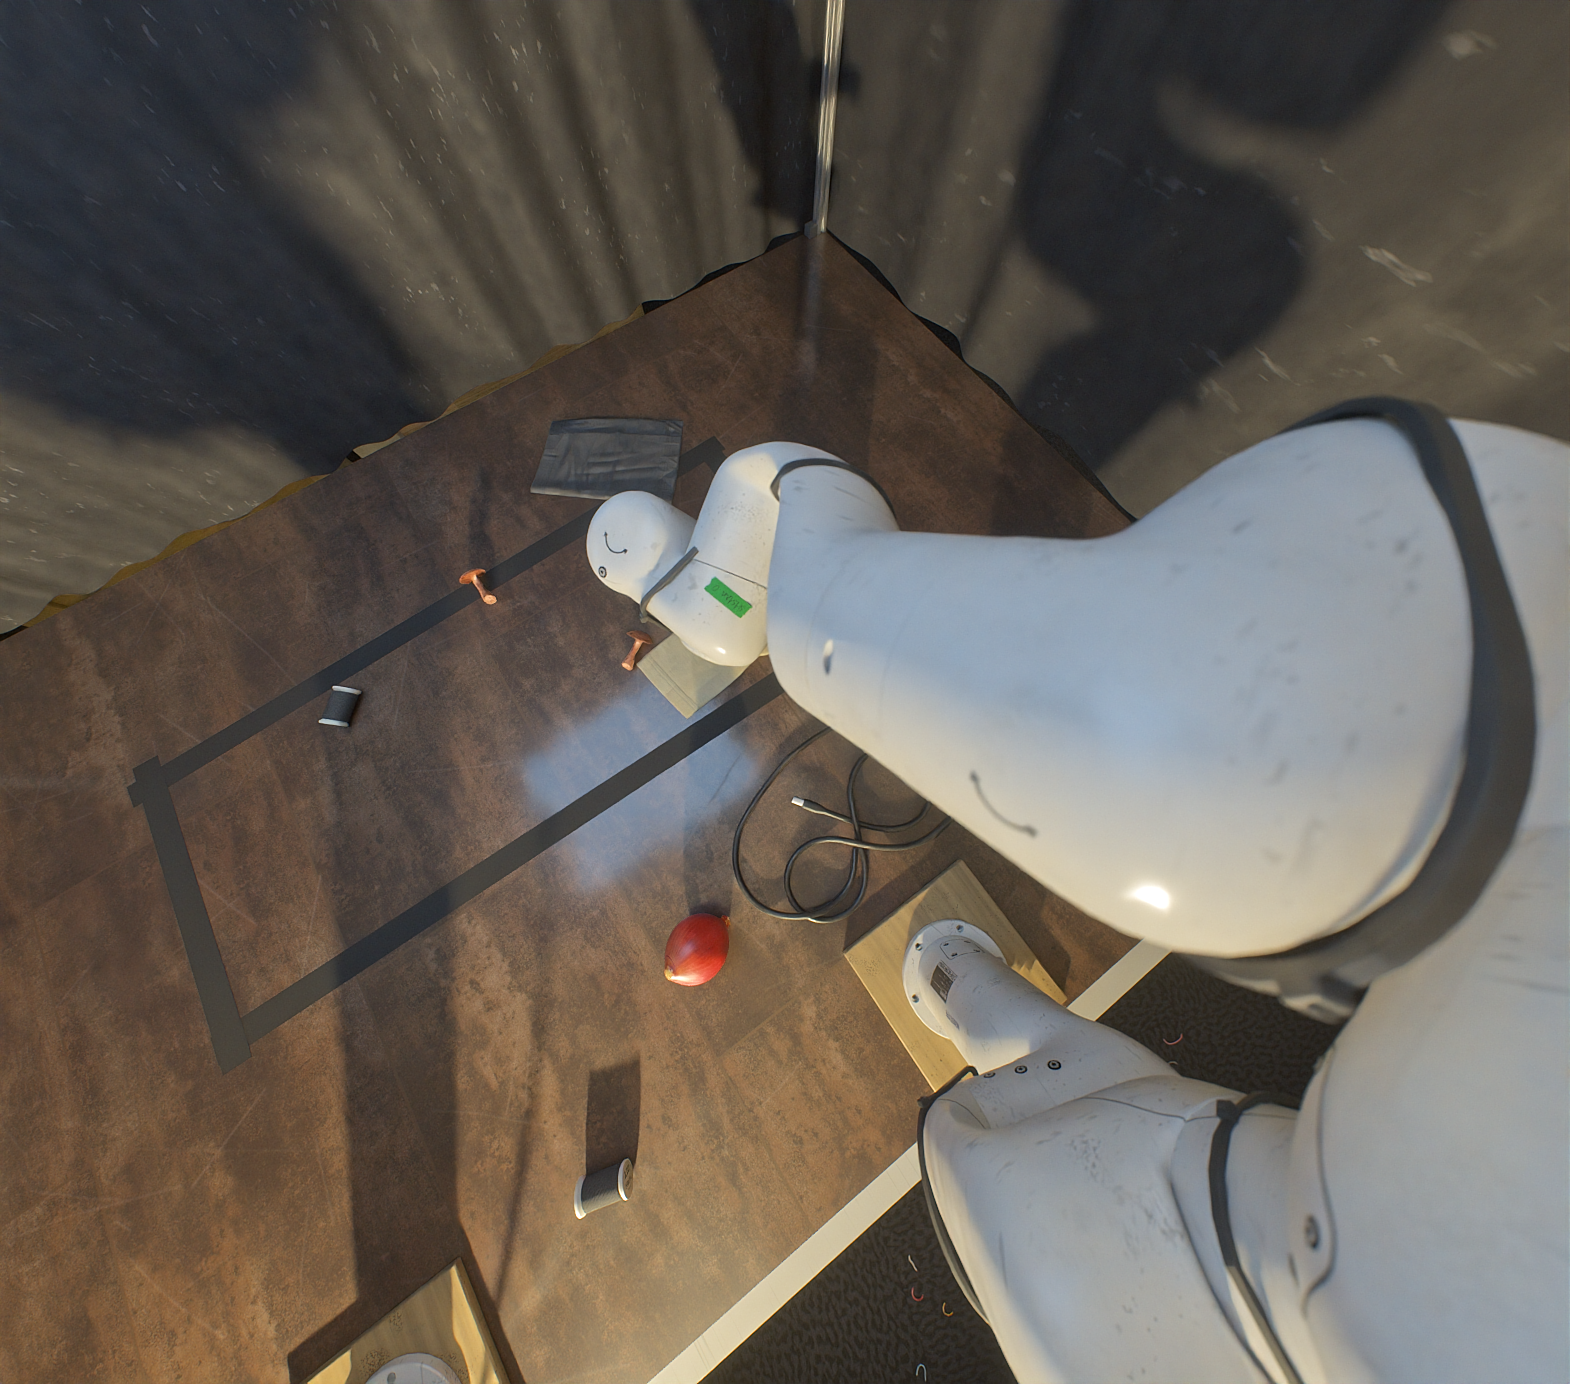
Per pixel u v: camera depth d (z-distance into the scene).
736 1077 0.533
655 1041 0.543
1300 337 0.475
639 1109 0.526
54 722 0.652
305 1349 0.474
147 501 0.667
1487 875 0.062
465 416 0.789
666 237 0.768
